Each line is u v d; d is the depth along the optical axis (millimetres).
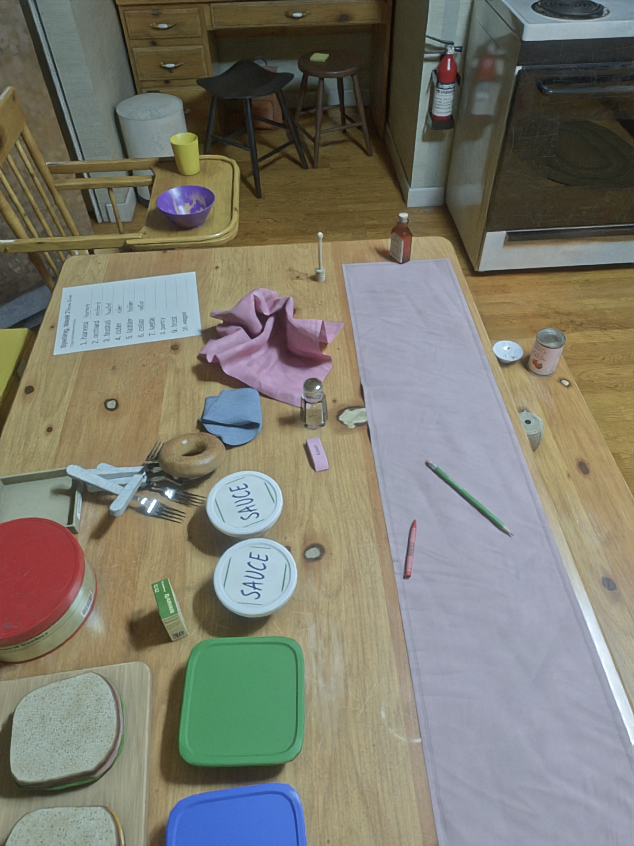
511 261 2470
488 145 2267
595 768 676
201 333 1184
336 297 1255
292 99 3721
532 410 1444
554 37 1898
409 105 2804
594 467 1329
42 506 917
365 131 3223
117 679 733
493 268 2489
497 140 2173
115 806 646
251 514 842
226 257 1358
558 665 752
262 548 807
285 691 697
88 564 817
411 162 2841
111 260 1356
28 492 935
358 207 2958
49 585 753
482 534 877
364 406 1049
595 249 2457
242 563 792
